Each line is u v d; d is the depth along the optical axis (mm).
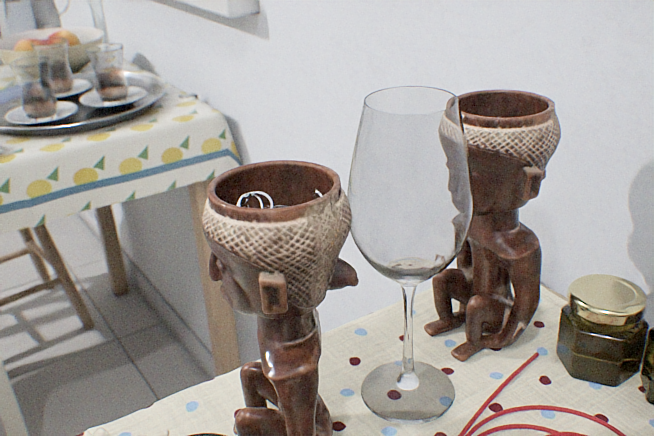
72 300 1893
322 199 374
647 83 532
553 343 578
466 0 664
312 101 957
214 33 1161
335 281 414
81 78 1345
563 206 636
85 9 1769
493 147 479
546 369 548
